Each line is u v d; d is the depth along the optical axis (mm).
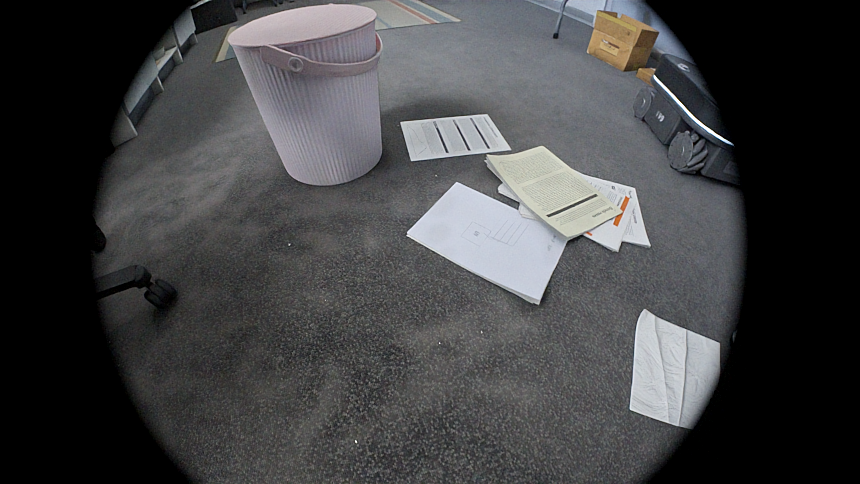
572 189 699
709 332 471
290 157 668
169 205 689
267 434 389
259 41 462
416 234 622
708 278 546
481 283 548
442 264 575
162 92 1190
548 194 686
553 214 643
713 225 644
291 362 457
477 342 478
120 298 517
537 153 792
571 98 1041
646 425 386
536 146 831
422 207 675
